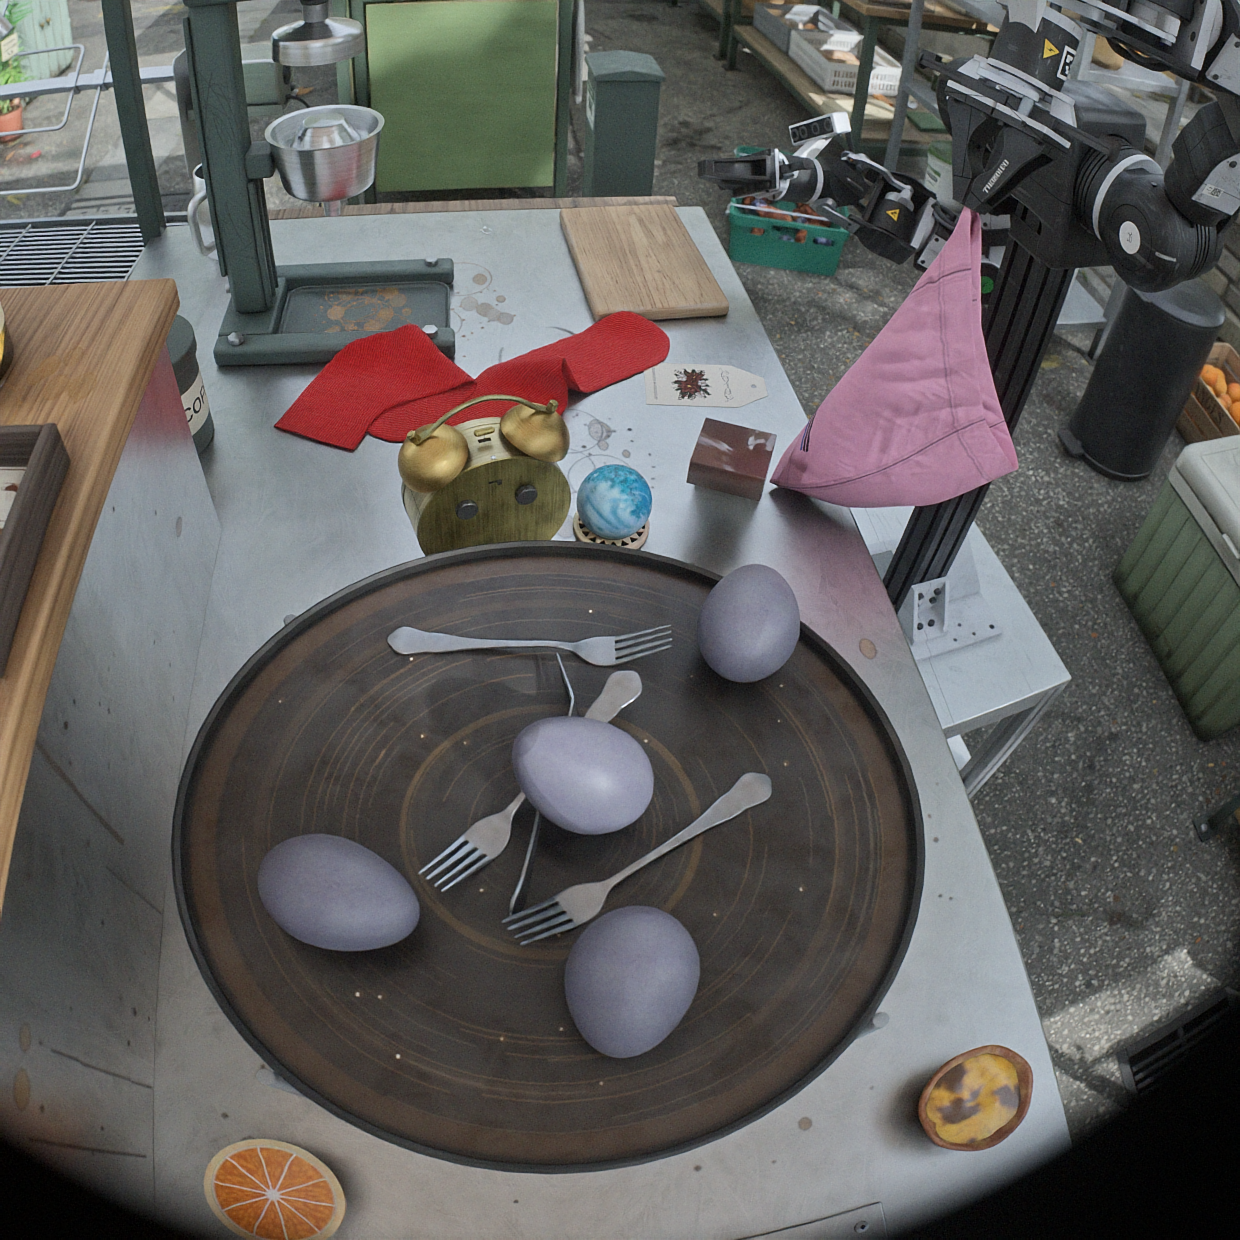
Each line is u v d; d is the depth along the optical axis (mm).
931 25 2894
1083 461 2073
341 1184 276
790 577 664
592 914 358
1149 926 1002
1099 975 950
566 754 373
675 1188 280
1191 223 594
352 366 866
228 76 759
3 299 535
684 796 417
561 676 483
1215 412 1978
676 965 291
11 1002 222
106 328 509
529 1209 271
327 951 335
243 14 5607
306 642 495
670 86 4307
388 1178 284
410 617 515
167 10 5877
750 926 350
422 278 995
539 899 367
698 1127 258
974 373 602
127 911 365
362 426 797
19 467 392
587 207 1171
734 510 725
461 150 2975
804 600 644
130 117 996
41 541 360
